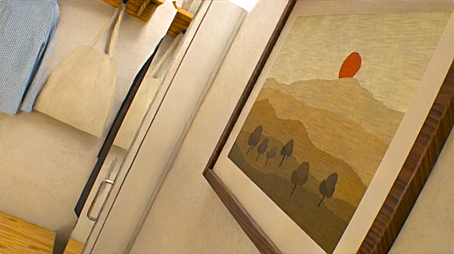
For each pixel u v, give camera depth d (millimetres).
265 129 793
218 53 1251
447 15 483
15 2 1998
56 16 2071
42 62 2074
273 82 849
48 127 2224
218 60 1256
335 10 744
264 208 679
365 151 522
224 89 1146
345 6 718
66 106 2165
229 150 902
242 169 808
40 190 2273
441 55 469
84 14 2165
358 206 492
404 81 509
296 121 705
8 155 2191
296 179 633
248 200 737
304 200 592
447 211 397
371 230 444
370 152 513
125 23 2232
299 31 841
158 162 1265
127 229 1278
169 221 1094
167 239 1052
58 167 2278
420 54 501
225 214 827
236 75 1108
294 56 814
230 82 1127
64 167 2287
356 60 621
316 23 789
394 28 569
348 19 690
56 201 2309
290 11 921
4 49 2027
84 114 2196
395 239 436
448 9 486
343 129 581
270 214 655
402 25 555
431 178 432
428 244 400
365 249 439
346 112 591
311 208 570
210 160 946
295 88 756
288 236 589
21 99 2158
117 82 2280
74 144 2279
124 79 2287
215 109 1142
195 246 887
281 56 867
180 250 949
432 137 423
